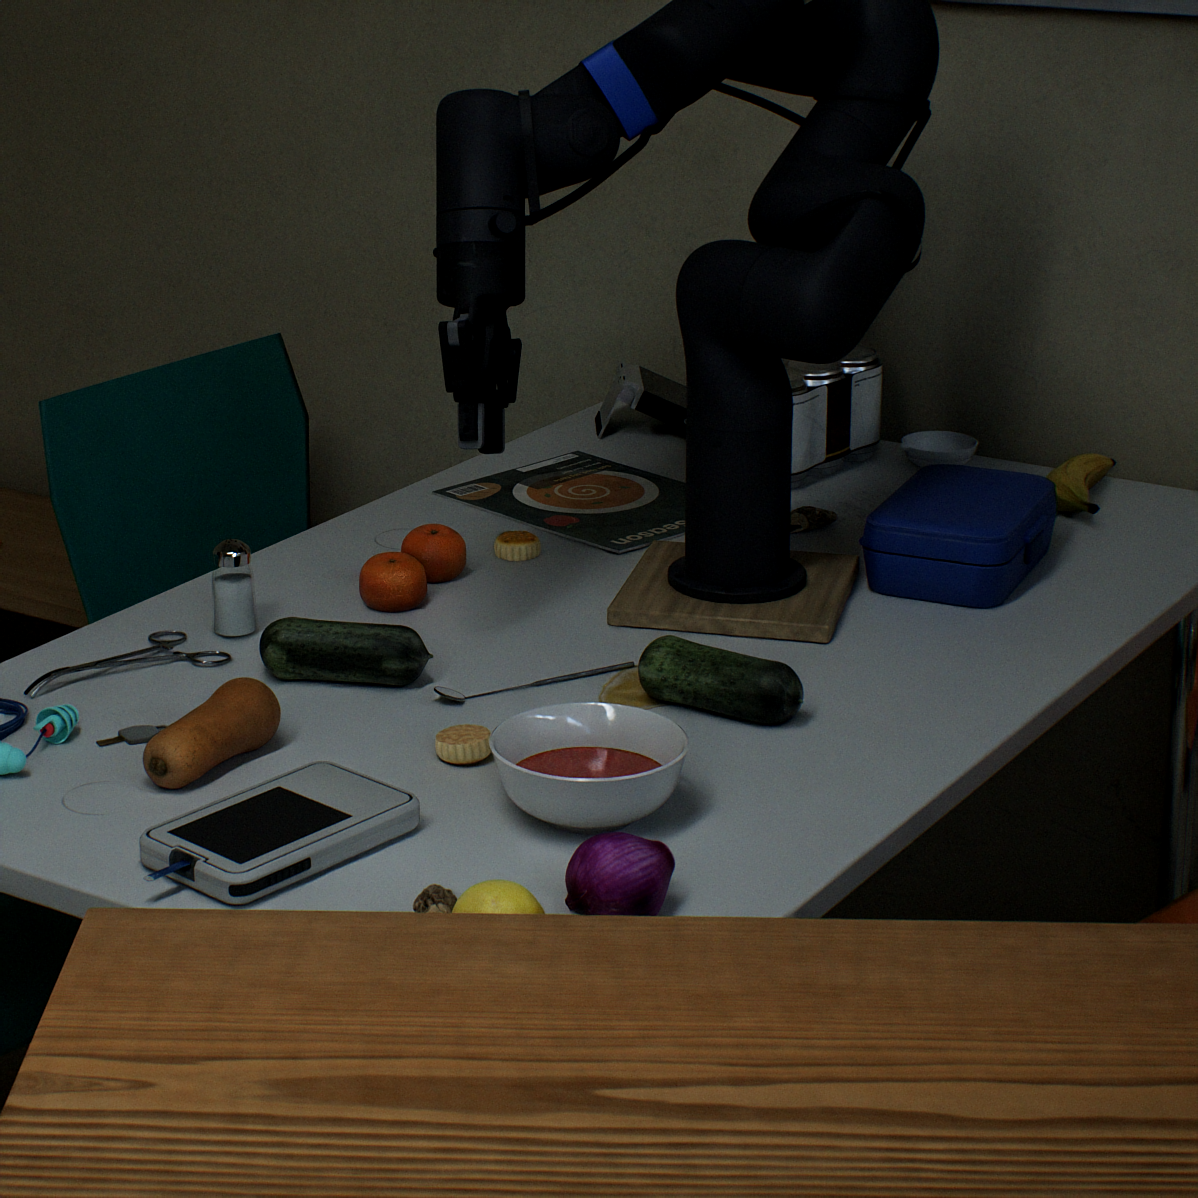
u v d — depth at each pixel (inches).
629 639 91.88
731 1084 43.58
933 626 92.59
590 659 90.11
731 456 92.21
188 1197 40.62
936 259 112.14
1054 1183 40.60
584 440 115.45
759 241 93.94
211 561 120.07
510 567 99.41
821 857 74.93
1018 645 90.67
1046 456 111.43
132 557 116.35
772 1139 41.94
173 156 135.35
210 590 97.52
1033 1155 41.37
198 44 132.59
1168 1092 43.11
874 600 95.25
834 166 91.96
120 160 137.51
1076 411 110.15
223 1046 45.05
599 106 88.68
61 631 148.74
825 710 85.38
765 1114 42.66
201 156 134.27
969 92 109.43
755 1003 46.19
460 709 86.00
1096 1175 40.80
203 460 119.47
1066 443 110.76
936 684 87.37
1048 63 107.16
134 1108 43.16
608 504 106.17
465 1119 42.67
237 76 131.64
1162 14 103.97
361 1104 43.16
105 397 115.40
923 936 48.50
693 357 92.15
